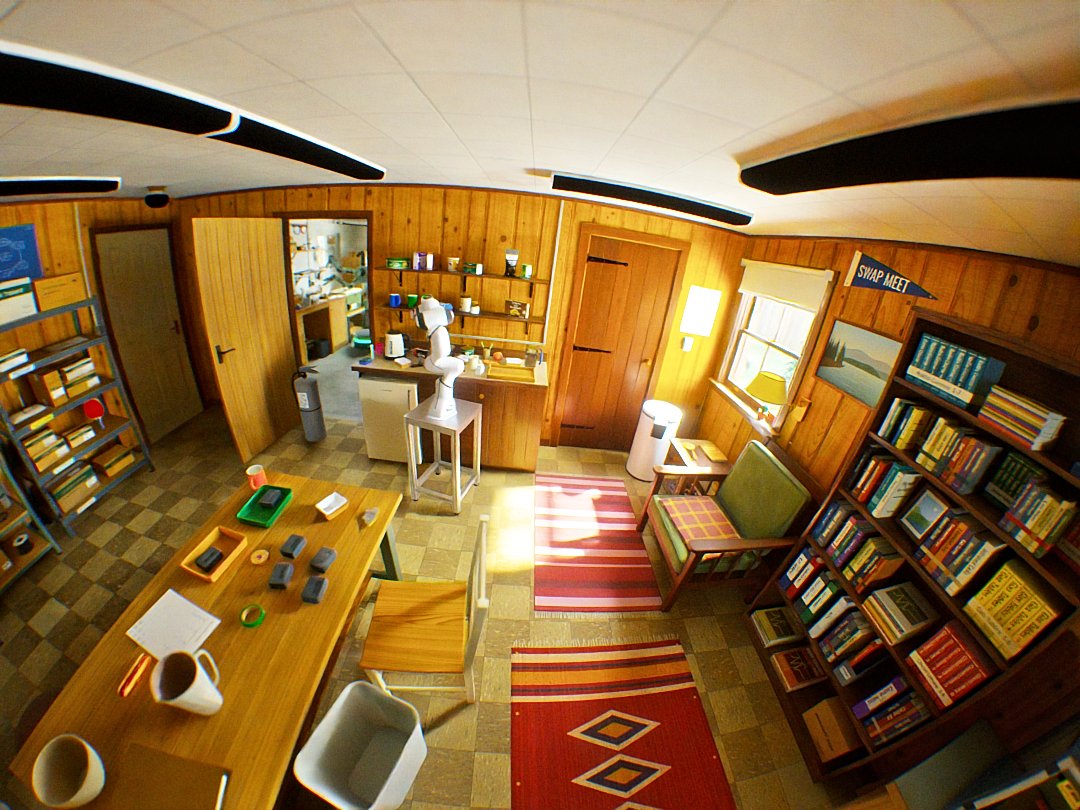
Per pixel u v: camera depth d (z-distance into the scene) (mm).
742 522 1866
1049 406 559
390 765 895
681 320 2851
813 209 1253
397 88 711
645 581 1983
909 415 981
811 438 1796
